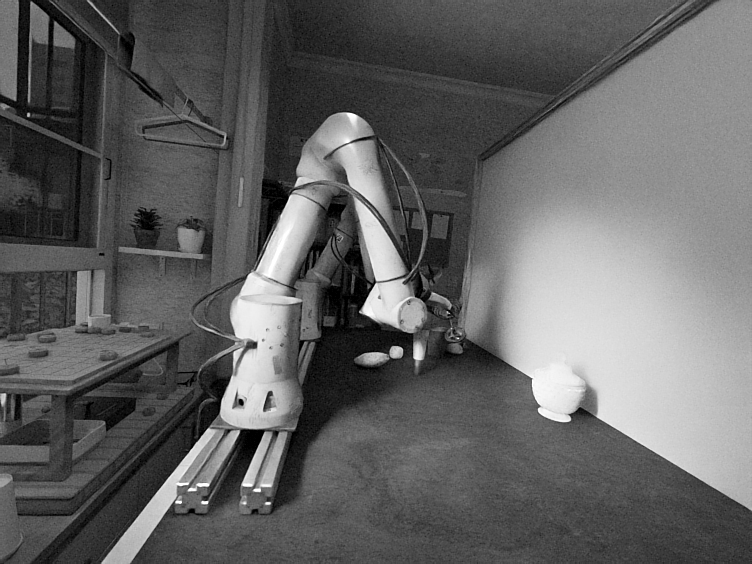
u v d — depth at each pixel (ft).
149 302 4.885
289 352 1.831
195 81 4.748
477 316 5.011
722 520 1.553
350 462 1.735
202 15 4.697
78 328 3.435
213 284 4.498
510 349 4.002
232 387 1.795
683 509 1.606
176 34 4.674
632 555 1.300
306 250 2.344
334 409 2.339
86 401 3.143
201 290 4.964
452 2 6.269
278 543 1.205
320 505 1.411
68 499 2.230
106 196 4.474
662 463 2.019
